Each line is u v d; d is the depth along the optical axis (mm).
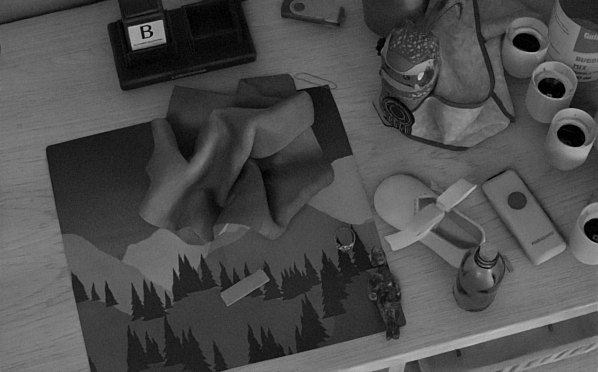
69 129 1138
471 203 1098
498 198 1084
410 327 1039
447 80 1116
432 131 1133
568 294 1053
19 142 1131
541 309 1047
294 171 1099
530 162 1119
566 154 1065
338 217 1090
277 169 1111
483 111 1123
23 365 1022
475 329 1038
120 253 1073
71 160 1120
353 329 1038
